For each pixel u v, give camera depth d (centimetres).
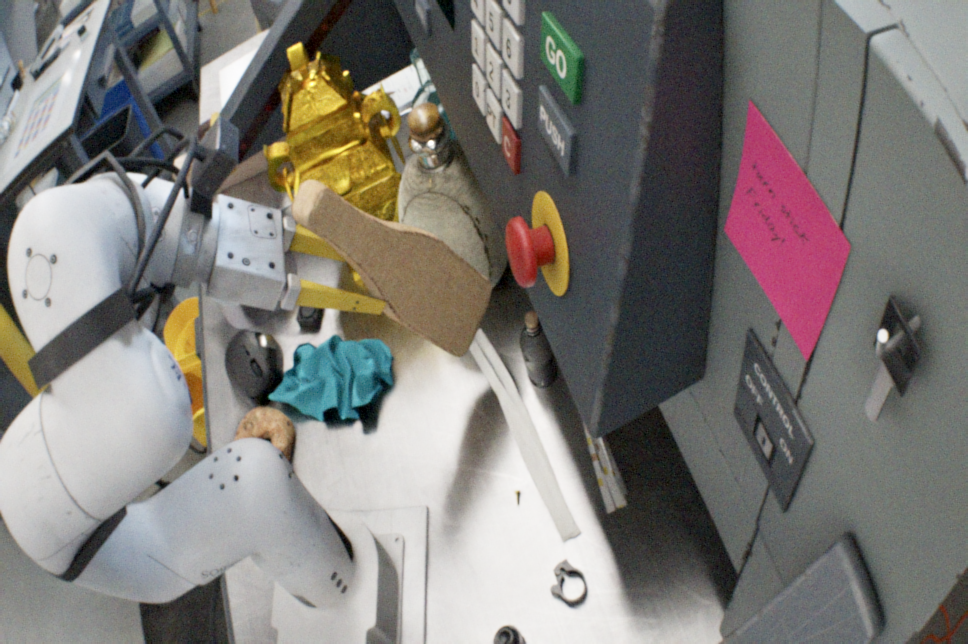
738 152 29.8
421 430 83.6
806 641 27.3
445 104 65.8
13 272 30.3
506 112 45.9
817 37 20.1
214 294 57.6
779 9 21.8
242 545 51.4
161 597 49.0
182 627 173.5
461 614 70.3
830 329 26.2
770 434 35.7
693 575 66.1
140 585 45.9
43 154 153.1
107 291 32.6
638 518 71.1
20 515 31.0
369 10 98.8
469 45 52.8
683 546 68.1
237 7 372.7
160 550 49.0
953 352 16.6
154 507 50.8
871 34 17.0
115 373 32.2
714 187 32.9
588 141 34.9
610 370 40.2
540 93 38.8
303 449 86.2
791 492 34.7
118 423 32.3
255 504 51.0
